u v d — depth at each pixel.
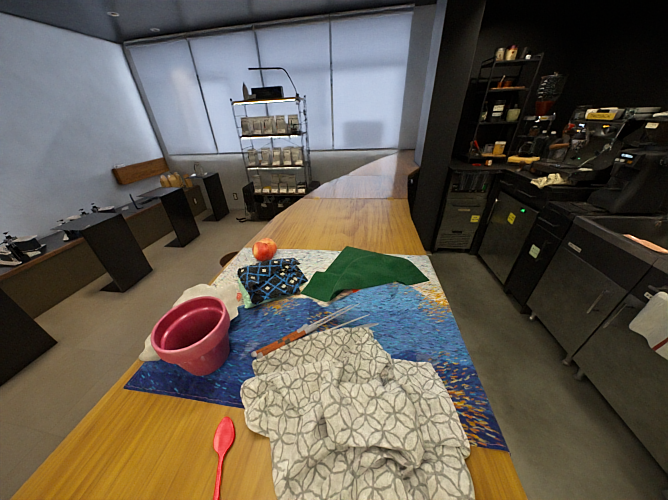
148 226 2.922
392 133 2.910
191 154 3.472
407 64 2.580
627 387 0.991
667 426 0.852
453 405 0.378
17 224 2.074
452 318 0.569
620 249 1.046
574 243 1.278
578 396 1.203
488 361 1.400
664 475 0.924
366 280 0.703
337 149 3.112
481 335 1.562
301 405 0.394
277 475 0.324
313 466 0.331
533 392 1.234
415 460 0.300
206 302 0.510
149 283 2.247
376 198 1.384
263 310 0.626
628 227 1.230
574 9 1.765
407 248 0.871
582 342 1.206
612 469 0.952
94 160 2.676
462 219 2.218
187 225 2.906
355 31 2.449
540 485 0.926
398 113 2.785
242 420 0.400
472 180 1.937
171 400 0.433
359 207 1.266
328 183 1.728
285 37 2.567
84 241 2.233
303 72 2.716
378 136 2.953
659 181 1.153
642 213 1.253
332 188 1.608
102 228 1.935
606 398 1.074
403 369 0.458
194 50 2.765
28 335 1.510
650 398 0.909
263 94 2.629
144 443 0.376
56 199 2.346
